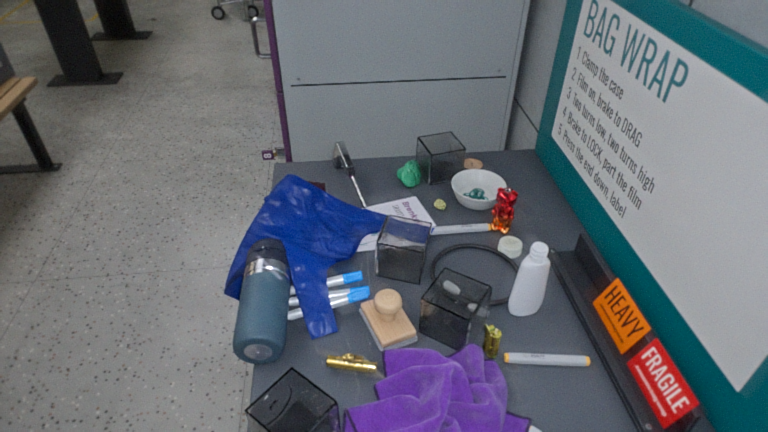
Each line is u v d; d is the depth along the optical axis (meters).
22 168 2.710
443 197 1.049
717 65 0.612
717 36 0.609
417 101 1.334
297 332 0.778
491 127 1.409
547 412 0.679
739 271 0.599
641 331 0.722
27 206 2.476
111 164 2.769
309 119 1.330
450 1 1.183
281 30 1.180
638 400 0.674
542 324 0.794
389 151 1.420
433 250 0.924
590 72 0.910
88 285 2.076
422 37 1.228
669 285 0.730
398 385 0.681
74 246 2.257
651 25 0.731
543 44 1.196
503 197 0.911
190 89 3.501
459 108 1.361
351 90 1.293
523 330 0.784
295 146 1.375
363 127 1.363
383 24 1.198
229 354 1.822
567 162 1.025
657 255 0.753
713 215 0.635
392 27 1.205
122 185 2.618
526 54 1.303
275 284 0.757
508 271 0.884
